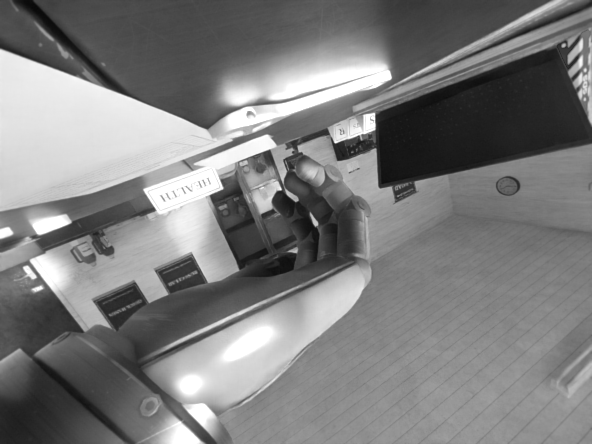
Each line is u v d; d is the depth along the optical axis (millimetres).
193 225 3103
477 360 2132
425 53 243
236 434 2271
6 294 2571
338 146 3152
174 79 99
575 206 3083
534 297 2503
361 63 187
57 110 87
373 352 2567
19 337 2672
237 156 504
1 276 2531
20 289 2604
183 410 52
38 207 290
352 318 3134
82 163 166
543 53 487
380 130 639
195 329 56
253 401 2527
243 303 64
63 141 117
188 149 268
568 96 441
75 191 267
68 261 2709
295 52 118
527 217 3621
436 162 531
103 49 67
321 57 140
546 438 1553
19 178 148
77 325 2845
